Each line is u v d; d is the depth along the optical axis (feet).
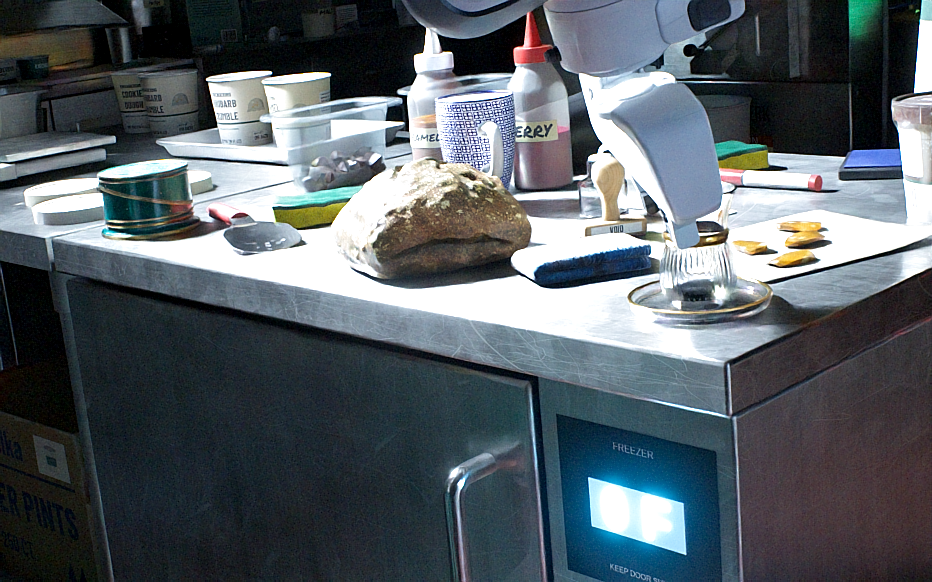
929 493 3.896
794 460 3.384
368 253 4.086
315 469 4.383
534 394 3.638
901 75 10.987
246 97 6.974
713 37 10.967
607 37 3.137
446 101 4.899
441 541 4.019
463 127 4.884
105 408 5.268
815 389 3.413
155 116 7.717
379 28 15.095
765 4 10.670
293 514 4.531
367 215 4.118
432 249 4.114
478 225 4.140
